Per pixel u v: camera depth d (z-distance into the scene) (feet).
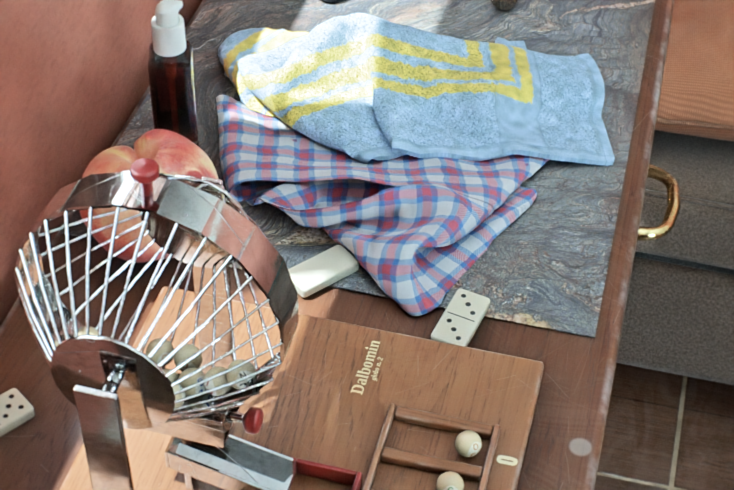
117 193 2.131
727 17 5.353
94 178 2.186
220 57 3.626
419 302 3.013
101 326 2.091
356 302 3.057
